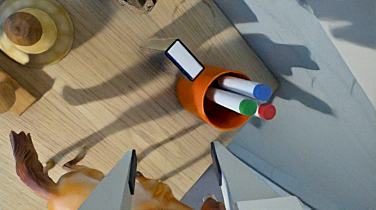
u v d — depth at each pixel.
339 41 0.274
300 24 0.331
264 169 1.243
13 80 0.343
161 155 0.444
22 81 0.361
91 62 0.385
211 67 0.396
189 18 0.420
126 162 0.190
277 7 0.336
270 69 0.483
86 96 0.391
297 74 0.431
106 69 0.393
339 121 0.455
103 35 0.384
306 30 0.332
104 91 0.398
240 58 0.461
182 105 0.429
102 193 0.162
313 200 1.009
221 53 0.448
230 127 0.380
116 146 0.418
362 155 0.496
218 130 0.471
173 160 0.453
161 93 0.426
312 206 0.997
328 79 0.381
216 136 0.472
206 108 0.452
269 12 0.355
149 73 0.415
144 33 0.402
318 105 0.463
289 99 0.528
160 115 0.432
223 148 0.198
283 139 0.773
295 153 0.800
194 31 0.426
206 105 0.451
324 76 0.382
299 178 1.036
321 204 0.981
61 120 0.385
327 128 0.510
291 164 0.946
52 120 0.381
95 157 0.410
